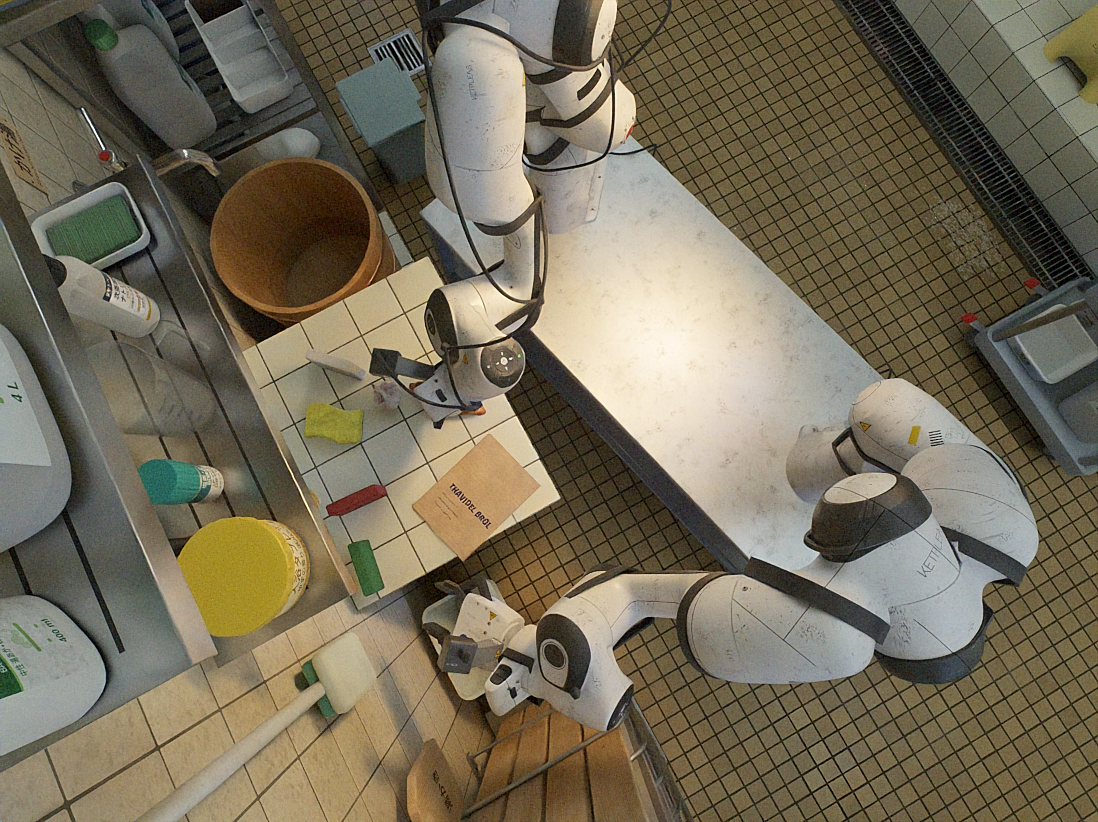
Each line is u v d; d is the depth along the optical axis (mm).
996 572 565
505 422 1146
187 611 374
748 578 601
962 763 1523
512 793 991
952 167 1778
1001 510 558
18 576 376
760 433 1163
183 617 368
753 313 1201
